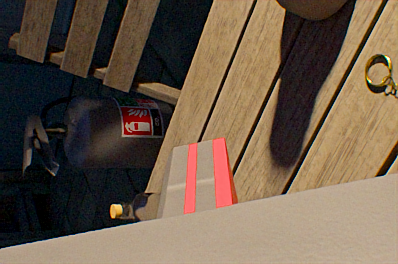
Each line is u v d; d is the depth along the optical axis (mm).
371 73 427
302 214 69
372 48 427
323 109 474
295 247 63
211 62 631
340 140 453
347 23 452
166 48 2350
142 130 1493
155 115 1529
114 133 1451
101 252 71
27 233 3416
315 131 484
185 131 679
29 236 3401
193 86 665
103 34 3011
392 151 410
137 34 1046
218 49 619
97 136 1428
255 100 557
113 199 2822
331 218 67
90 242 73
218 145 131
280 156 521
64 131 1463
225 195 103
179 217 74
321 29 478
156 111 1540
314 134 486
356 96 439
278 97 526
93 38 1057
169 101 1142
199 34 2113
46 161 1406
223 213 73
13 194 3734
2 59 3203
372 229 63
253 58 562
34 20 1043
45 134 1420
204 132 651
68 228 3450
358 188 71
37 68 3267
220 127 612
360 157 434
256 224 69
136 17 1027
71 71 1100
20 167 3653
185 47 2205
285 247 63
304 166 490
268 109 539
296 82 504
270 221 69
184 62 2209
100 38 3050
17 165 3633
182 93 689
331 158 462
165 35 2362
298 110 501
